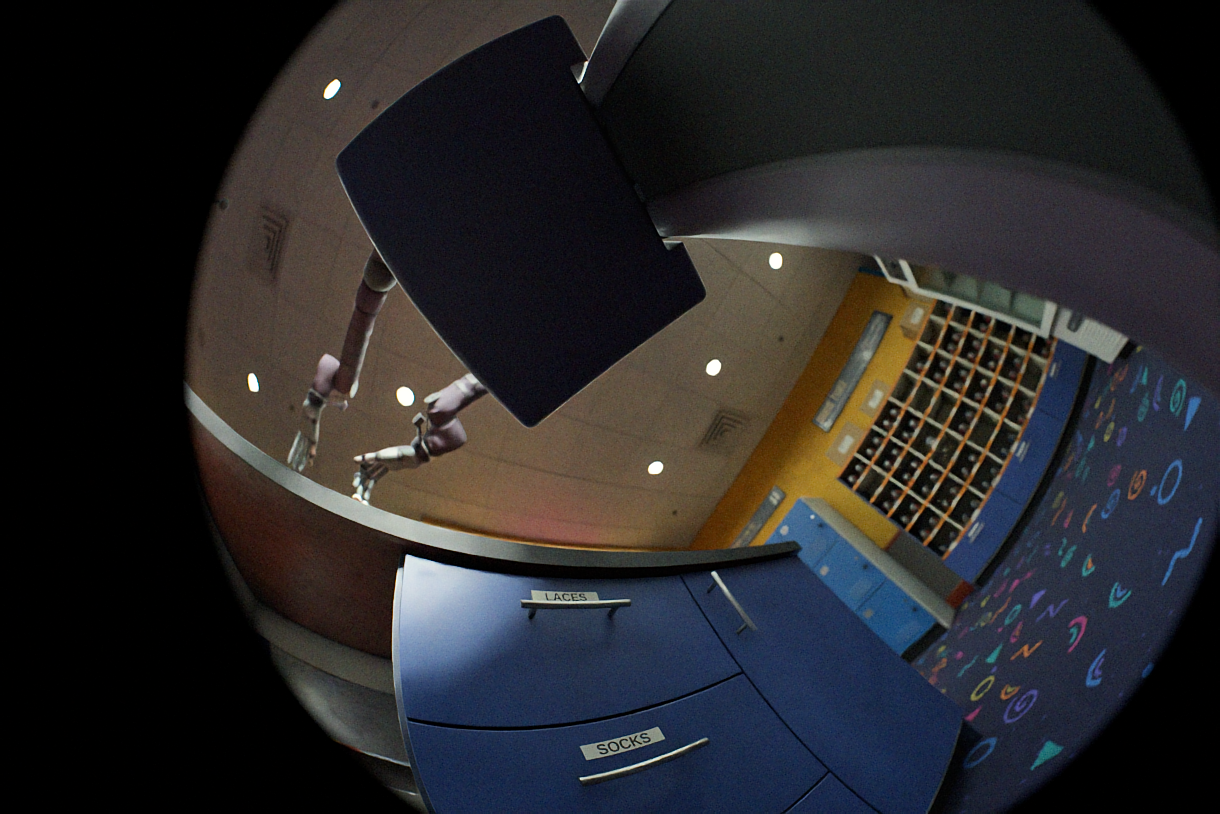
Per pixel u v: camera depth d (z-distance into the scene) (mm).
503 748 99
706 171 201
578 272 322
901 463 2324
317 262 846
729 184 193
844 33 63
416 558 245
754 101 123
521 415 347
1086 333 769
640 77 166
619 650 320
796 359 3600
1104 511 415
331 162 626
